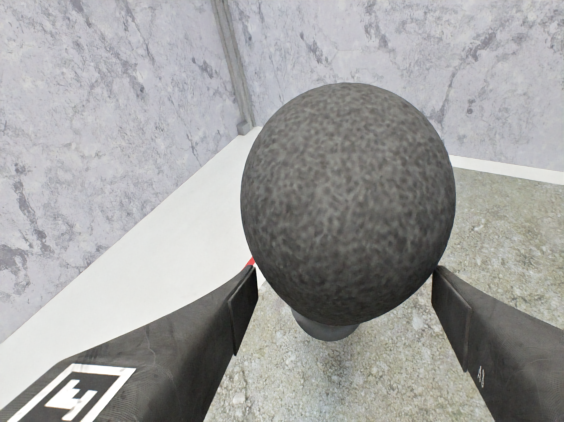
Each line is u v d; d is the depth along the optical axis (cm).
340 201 9.0
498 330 7.6
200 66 74.9
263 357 41.5
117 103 60.7
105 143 60.5
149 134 67.8
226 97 84.2
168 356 7.4
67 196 57.1
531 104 50.8
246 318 12.1
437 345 37.8
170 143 72.8
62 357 48.8
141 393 6.4
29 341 52.6
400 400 34.6
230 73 82.8
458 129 59.9
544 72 47.6
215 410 38.1
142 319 50.7
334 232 8.9
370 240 8.8
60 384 6.7
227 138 88.1
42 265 56.3
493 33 48.4
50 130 52.5
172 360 7.4
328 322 12.9
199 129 79.0
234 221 63.4
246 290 12.1
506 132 55.3
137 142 66.0
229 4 73.7
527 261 43.1
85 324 52.6
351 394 36.1
